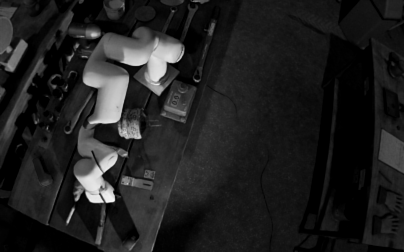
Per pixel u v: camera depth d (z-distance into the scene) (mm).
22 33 1232
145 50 764
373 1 2202
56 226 1031
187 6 1508
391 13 2121
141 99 1286
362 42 2623
